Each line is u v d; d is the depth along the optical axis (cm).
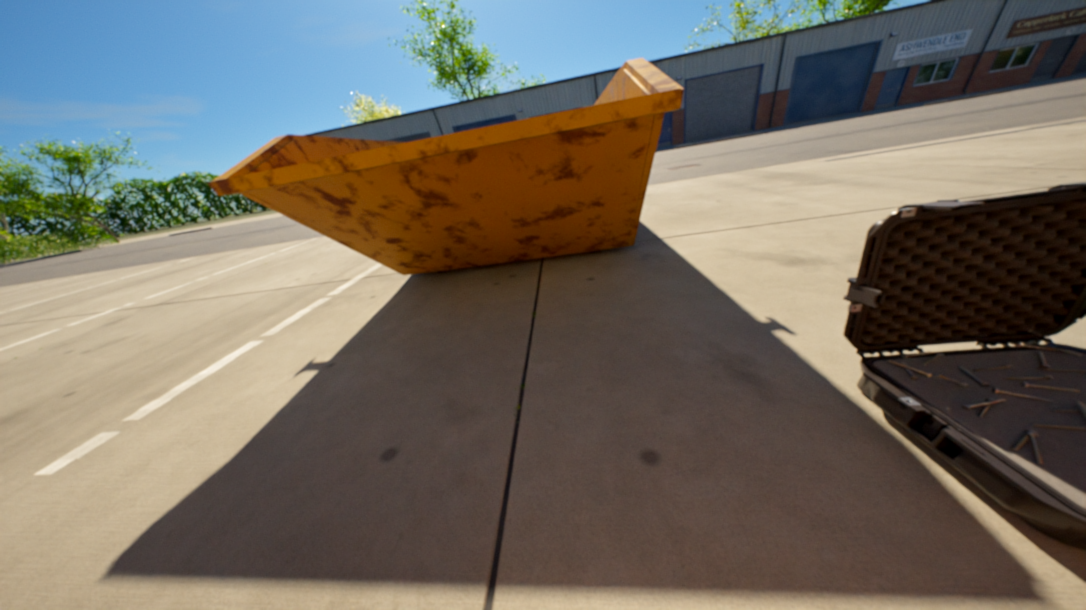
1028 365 67.3
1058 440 53.0
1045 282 67.3
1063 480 47.8
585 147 113.8
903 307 72.8
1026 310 69.9
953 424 58.2
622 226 176.5
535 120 99.3
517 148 111.9
